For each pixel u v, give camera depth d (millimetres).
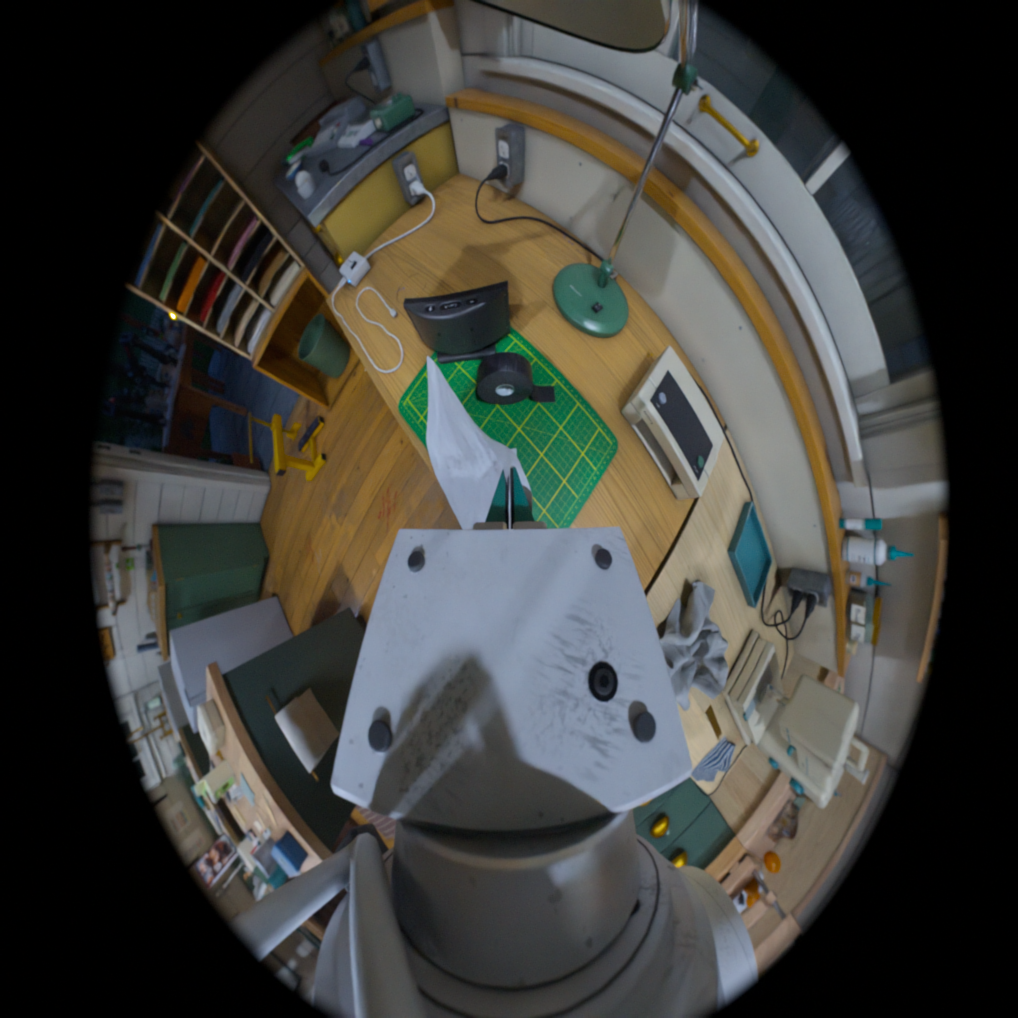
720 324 219
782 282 111
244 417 1082
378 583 1058
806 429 151
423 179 301
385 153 193
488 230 330
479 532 69
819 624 207
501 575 59
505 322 277
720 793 302
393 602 51
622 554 65
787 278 97
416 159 249
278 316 458
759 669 244
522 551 65
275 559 1060
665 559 328
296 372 801
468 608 53
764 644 260
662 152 125
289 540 1062
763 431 239
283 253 349
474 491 226
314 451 1048
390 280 329
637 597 54
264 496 1037
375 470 1066
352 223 263
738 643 316
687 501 321
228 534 726
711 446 255
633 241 250
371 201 258
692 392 257
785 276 98
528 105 152
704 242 156
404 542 65
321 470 1068
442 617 50
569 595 56
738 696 258
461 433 194
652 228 206
